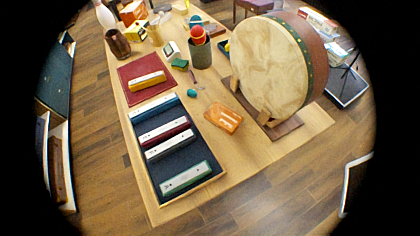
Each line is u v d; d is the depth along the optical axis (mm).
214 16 2721
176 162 573
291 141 574
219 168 546
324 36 1770
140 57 929
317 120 604
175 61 834
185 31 1033
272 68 423
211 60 801
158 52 939
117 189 1348
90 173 1448
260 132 606
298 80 357
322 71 358
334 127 1424
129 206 1265
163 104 666
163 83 791
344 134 1374
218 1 3080
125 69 887
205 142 600
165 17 1122
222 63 826
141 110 649
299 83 359
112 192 1337
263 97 540
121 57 925
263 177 1282
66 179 1324
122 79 845
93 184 1388
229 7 2875
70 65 2263
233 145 591
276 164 1323
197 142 604
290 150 557
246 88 621
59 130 1638
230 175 537
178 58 844
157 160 575
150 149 556
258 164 546
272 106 516
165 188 483
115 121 1737
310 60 335
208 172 507
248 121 636
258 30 393
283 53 358
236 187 1267
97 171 1453
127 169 1437
